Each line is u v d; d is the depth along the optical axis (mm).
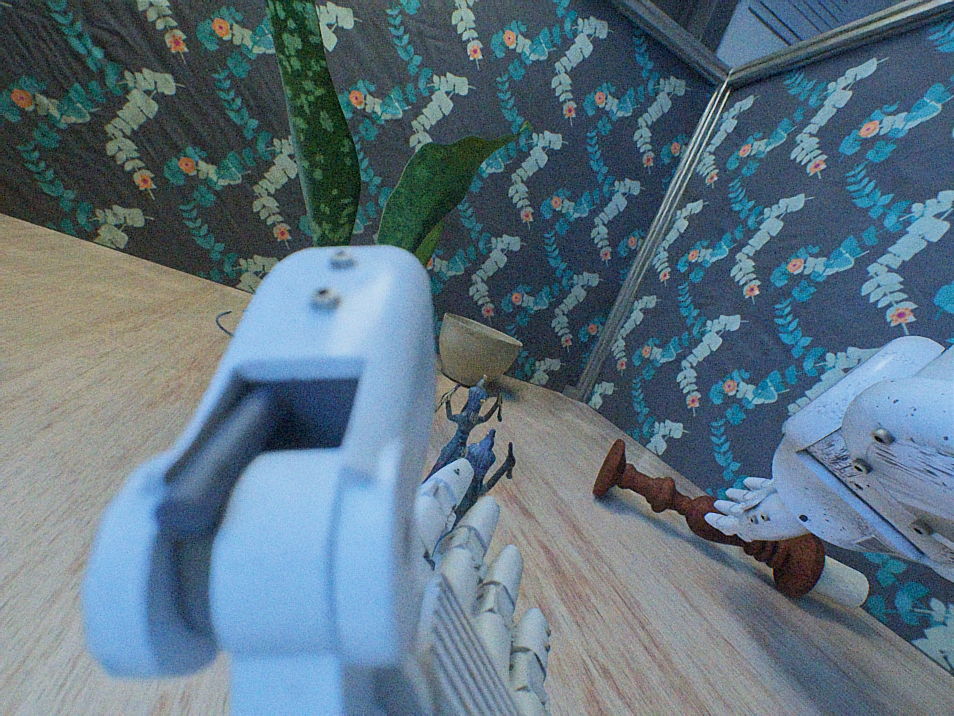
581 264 1008
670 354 895
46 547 202
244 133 748
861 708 329
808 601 478
